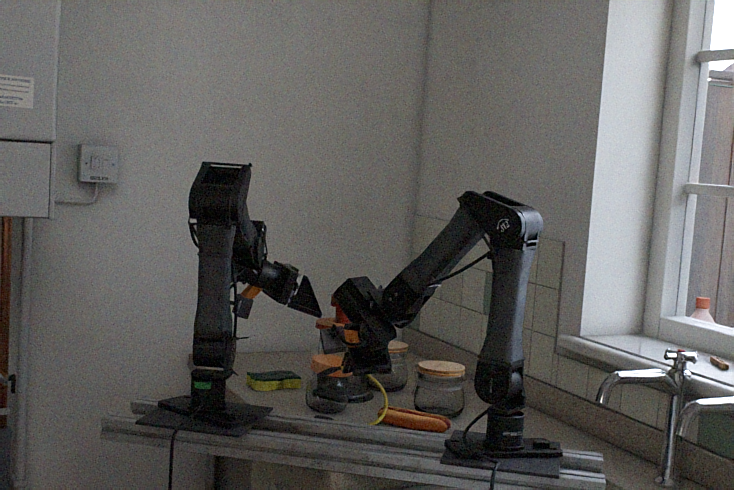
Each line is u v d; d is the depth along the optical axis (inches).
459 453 61.21
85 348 90.54
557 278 80.14
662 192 78.49
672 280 78.63
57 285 88.79
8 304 84.06
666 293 78.53
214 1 91.84
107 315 91.04
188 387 95.22
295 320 99.20
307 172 97.86
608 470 66.74
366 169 100.59
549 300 81.09
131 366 92.57
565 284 79.63
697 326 74.82
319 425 67.58
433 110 100.35
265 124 95.40
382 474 62.09
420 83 102.07
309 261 99.09
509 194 87.32
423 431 67.62
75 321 89.86
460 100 95.43
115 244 90.58
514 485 60.42
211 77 92.58
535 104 83.91
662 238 78.39
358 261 101.44
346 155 99.45
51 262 88.33
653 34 77.36
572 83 79.24
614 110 76.61
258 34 94.03
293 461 63.27
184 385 95.02
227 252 65.80
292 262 98.31
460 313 94.17
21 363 86.18
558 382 79.77
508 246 61.39
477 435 66.67
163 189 91.89
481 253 90.88
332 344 68.06
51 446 90.26
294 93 96.29
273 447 63.47
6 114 74.22
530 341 83.49
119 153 89.76
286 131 96.41
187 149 92.41
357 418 75.66
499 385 62.19
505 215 60.76
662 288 78.35
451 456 61.58
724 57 74.38
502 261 61.58
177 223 92.84
